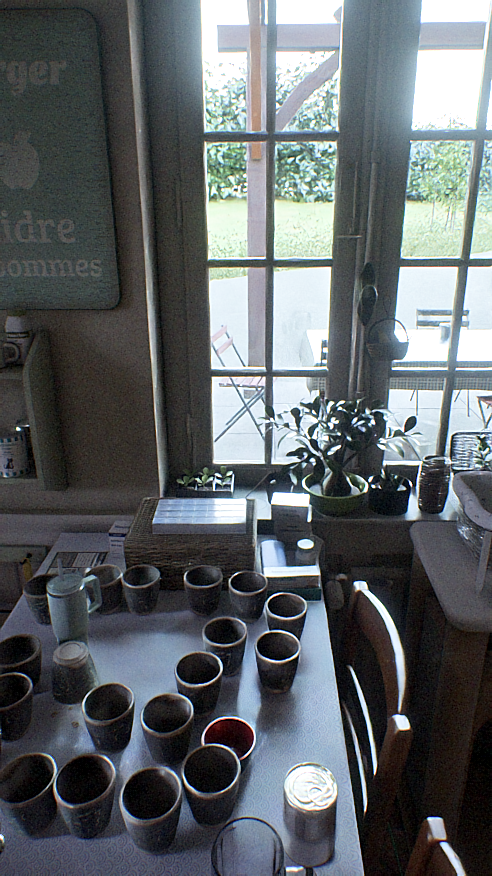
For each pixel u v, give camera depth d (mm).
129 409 1567
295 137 1462
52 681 1083
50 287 1438
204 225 1540
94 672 1102
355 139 1455
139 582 1350
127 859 821
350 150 1464
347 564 1697
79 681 1070
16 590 1761
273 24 1378
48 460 1497
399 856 1579
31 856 826
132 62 1290
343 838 847
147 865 814
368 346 1576
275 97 1437
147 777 856
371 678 1797
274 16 1373
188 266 1576
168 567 1373
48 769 878
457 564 1393
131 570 1334
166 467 1765
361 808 1114
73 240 1395
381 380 1675
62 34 1240
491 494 1514
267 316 1625
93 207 1367
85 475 1641
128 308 1471
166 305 1629
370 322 1602
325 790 801
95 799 809
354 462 1740
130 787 840
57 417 1559
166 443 1763
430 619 1528
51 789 831
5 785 856
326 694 1099
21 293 1446
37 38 1244
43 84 1275
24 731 1006
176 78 1430
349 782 929
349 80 1410
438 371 1670
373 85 1399
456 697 1298
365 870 1028
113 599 1297
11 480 1473
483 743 1802
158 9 1380
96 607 1200
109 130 1327
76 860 820
